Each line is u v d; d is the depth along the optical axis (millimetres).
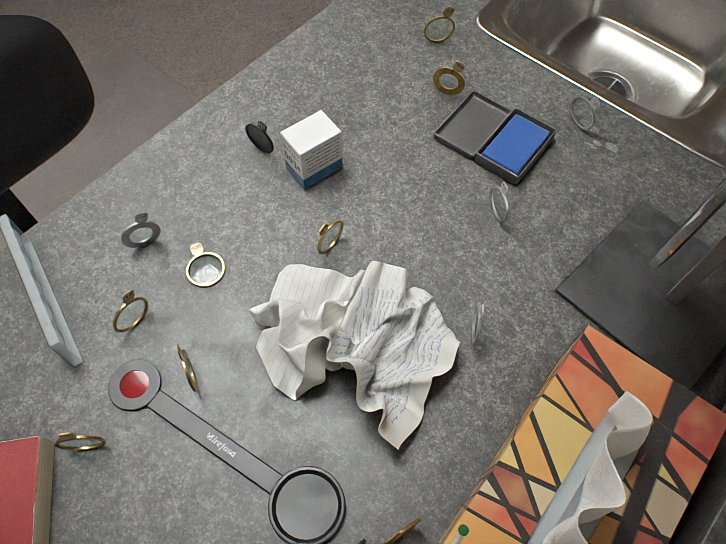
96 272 589
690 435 444
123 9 1943
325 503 489
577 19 969
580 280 582
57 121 786
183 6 1951
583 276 584
